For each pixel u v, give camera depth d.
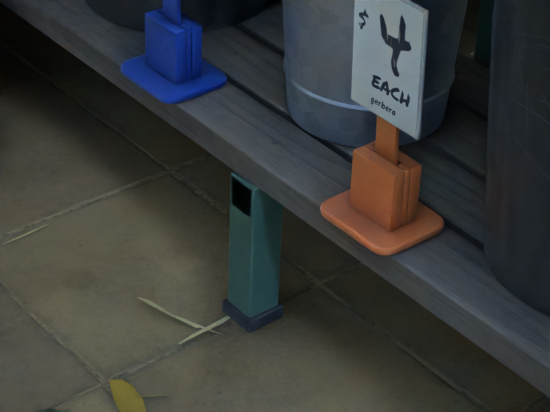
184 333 1.152
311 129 1.103
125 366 1.118
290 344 1.145
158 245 1.244
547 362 0.904
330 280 1.213
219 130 1.108
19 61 1.488
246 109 1.134
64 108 1.417
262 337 1.151
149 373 1.113
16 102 1.423
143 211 1.283
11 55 1.497
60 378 1.105
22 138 1.372
